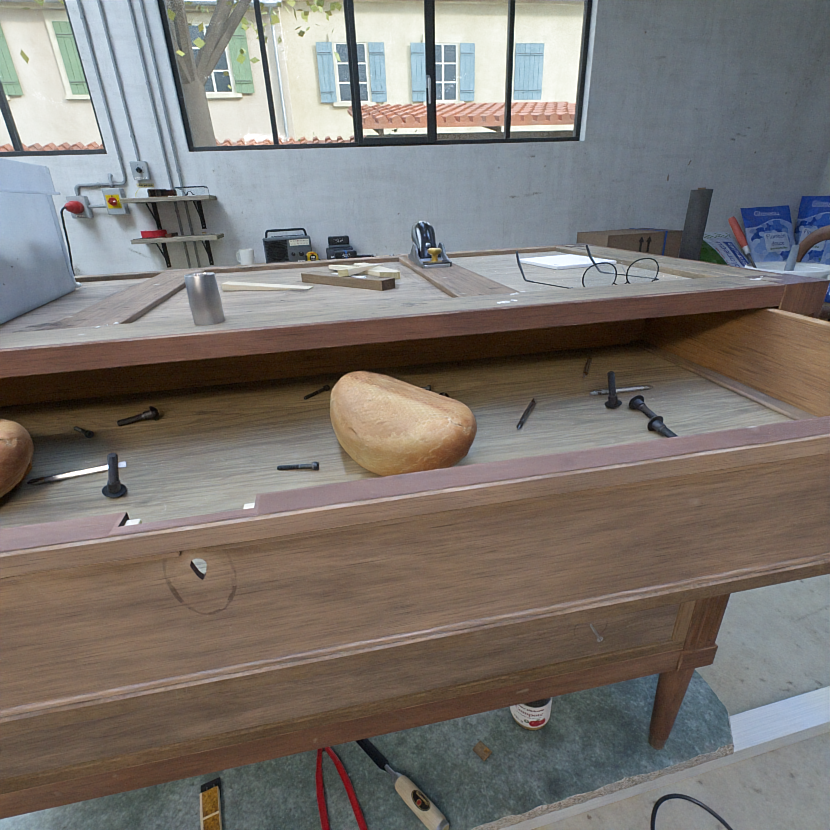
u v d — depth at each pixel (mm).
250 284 703
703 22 2814
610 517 276
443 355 721
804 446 277
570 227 3159
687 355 680
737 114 3067
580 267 772
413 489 242
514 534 268
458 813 847
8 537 219
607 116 2924
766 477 287
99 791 657
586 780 886
